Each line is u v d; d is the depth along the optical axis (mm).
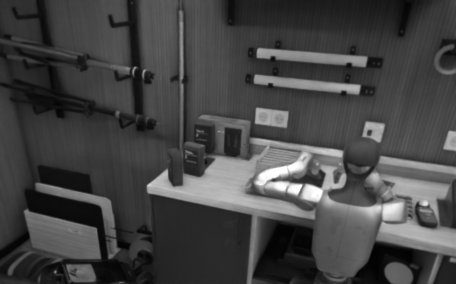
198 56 2177
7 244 2951
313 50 1967
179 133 2391
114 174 2757
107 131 2612
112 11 2229
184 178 2000
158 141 2512
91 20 2297
